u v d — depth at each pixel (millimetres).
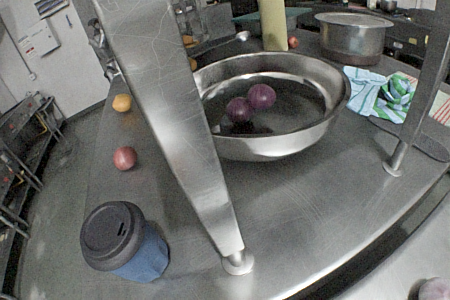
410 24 1295
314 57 454
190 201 135
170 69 79
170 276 276
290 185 348
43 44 2115
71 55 2504
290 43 816
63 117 2938
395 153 289
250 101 443
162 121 92
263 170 386
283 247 275
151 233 244
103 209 234
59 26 2172
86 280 285
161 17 65
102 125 684
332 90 423
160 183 419
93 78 2863
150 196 399
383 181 301
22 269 1199
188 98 90
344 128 416
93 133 2544
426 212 906
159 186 413
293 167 375
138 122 628
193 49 914
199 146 109
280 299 224
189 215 350
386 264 182
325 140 404
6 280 1122
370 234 248
